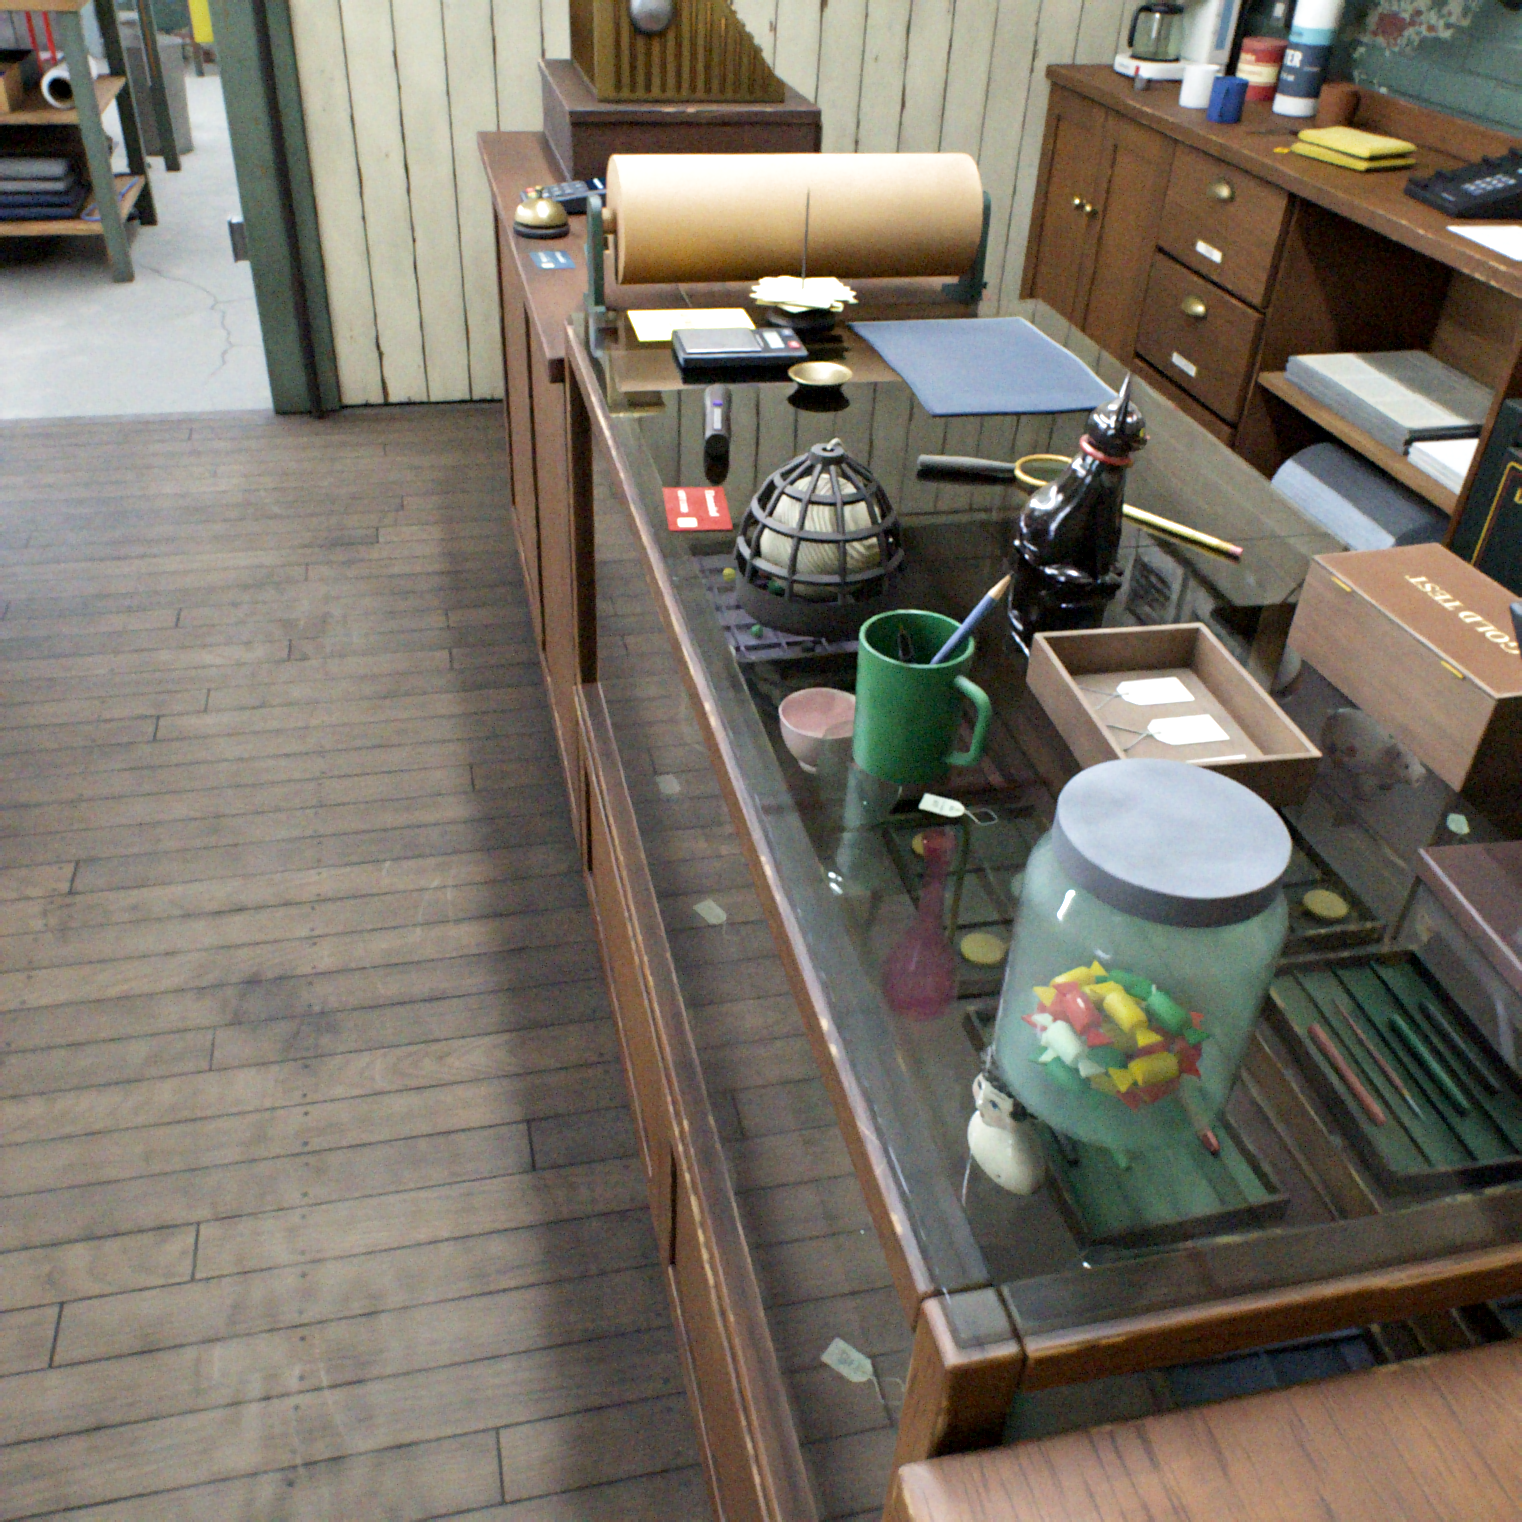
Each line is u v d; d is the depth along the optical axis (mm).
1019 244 4095
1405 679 954
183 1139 1842
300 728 2631
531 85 3567
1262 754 940
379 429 3821
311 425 3824
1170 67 3567
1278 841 616
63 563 3121
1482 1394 632
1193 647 1020
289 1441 1518
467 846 2365
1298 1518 583
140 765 2514
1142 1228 1223
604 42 2260
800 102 2383
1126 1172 1295
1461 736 911
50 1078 1916
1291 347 3010
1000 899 1607
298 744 2588
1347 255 2915
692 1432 1545
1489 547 2278
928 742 883
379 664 2829
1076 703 928
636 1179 1820
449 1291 1675
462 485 3547
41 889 2231
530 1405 1563
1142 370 3456
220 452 3651
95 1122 1858
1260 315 2972
